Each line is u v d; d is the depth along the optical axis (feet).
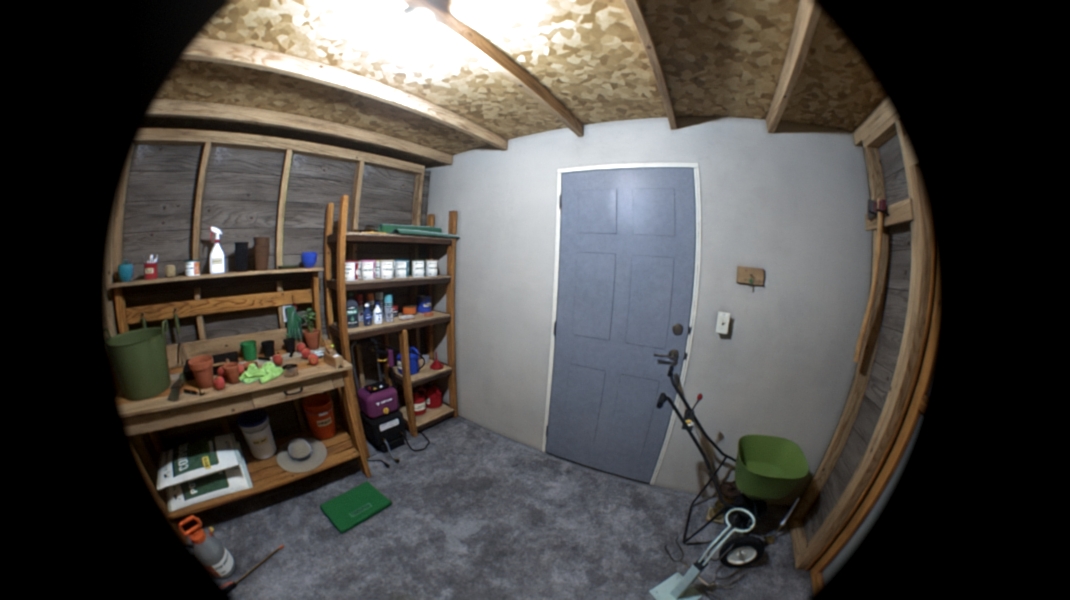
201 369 2.358
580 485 5.363
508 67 3.169
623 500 4.747
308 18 1.577
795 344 3.445
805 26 0.929
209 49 1.064
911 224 1.139
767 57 1.827
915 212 1.025
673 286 4.764
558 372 6.271
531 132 5.979
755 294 3.891
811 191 2.990
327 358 4.457
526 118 5.252
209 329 3.454
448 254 7.598
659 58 2.700
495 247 6.965
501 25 2.431
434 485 5.129
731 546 2.236
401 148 6.121
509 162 6.518
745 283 3.990
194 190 2.795
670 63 2.741
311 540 2.796
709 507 3.955
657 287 4.931
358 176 5.961
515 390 7.017
